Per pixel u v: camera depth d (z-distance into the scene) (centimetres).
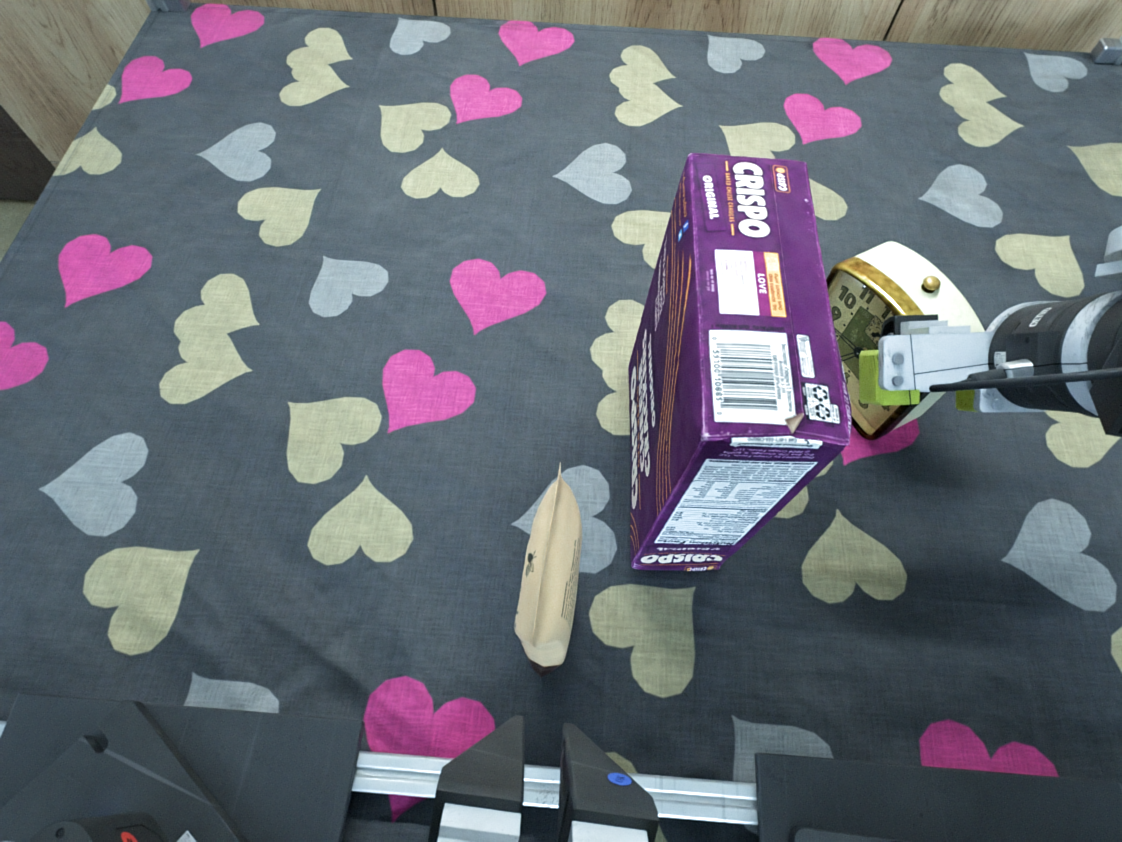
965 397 35.0
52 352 52.3
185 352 52.4
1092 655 42.6
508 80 67.9
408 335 53.4
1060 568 45.2
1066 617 43.7
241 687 41.2
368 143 63.5
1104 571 45.2
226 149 62.9
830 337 28.7
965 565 45.3
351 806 38.4
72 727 37.7
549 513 29.8
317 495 47.1
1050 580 44.8
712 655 42.4
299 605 43.6
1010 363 29.6
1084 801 36.6
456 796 19.2
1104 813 36.3
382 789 37.0
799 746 40.0
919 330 35.2
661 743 40.0
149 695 41.0
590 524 46.3
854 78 68.7
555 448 49.0
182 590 43.9
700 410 26.7
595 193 60.8
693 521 35.4
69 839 29.7
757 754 37.5
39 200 59.7
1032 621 43.6
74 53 90.4
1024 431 50.0
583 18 80.1
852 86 68.1
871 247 58.2
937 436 49.8
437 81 67.8
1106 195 61.4
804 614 43.6
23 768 36.8
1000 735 40.4
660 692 41.4
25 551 45.0
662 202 60.4
